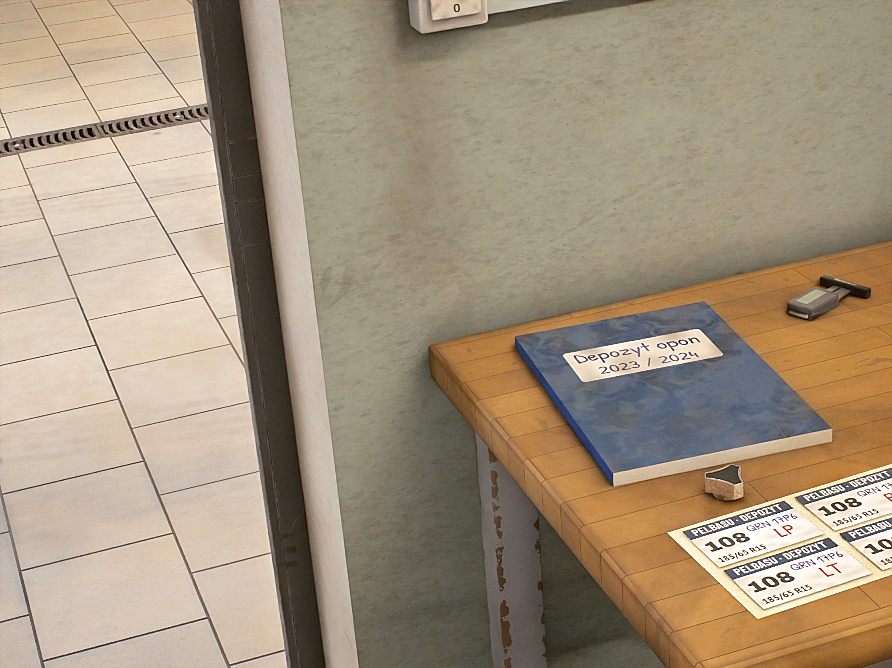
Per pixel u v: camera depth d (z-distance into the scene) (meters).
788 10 1.790
